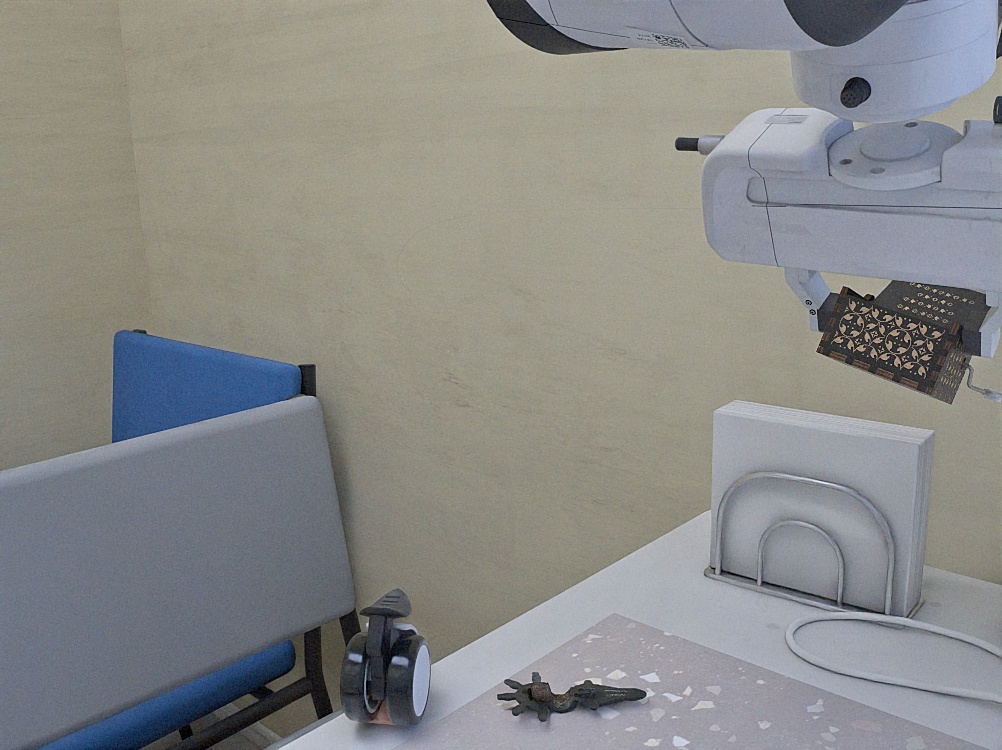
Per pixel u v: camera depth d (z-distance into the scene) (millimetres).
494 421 1053
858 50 393
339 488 1282
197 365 1279
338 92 1121
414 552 1198
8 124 1343
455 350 1073
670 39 358
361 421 1218
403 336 1129
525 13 386
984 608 658
